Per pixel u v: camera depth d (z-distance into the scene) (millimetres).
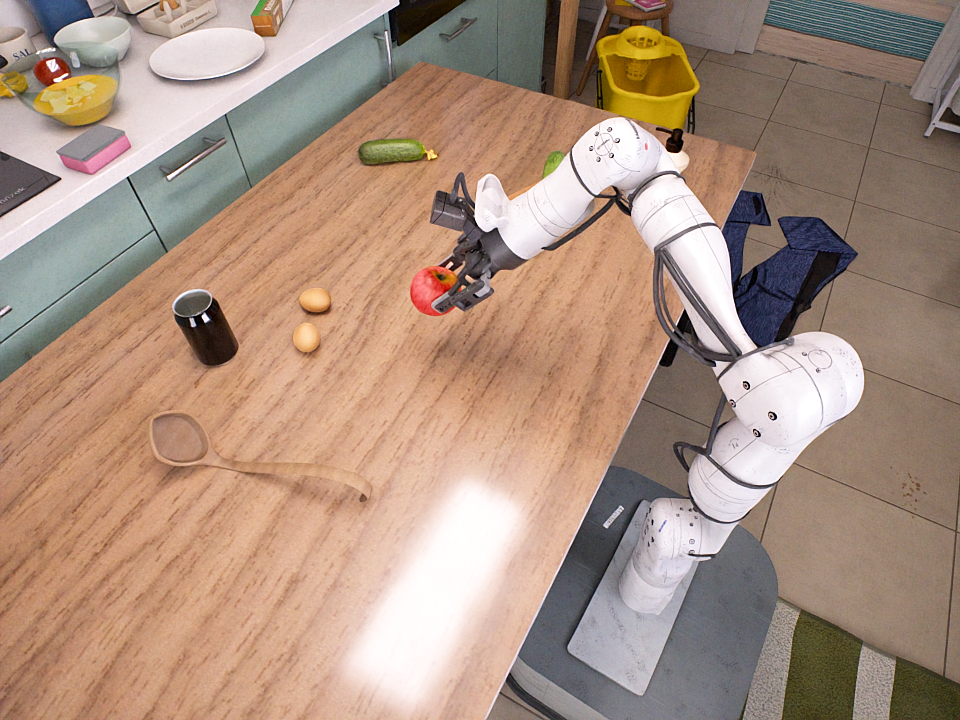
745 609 1142
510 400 923
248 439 880
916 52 3254
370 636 710
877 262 2195
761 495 715
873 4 3684
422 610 729
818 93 2973
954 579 1470
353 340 998
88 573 755
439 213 742
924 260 2203
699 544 891
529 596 739
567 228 740
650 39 2409
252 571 758
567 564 1199
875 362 1902
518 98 1491
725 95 2954
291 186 1265
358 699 668
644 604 1093
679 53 2297
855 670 1336
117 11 1404
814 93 2973
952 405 1797
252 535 788
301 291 1070
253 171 1363
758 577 1180
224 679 680
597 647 1092
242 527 795
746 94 2961
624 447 1711
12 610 726
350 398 925
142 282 1086
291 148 1440
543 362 969
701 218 621
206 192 1270
